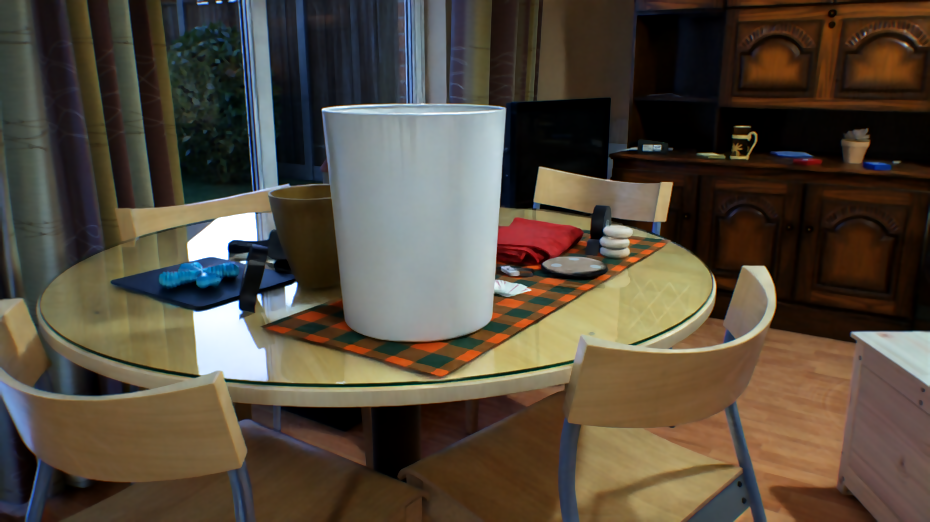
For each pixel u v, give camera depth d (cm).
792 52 307.7
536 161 311.0
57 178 185.6
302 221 116.6
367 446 194.0
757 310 112.8
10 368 96.9
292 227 117.5
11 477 188.4
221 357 95.2
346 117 90.9
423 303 95.6
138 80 198.6
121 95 193.6
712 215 328.2
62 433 80.8
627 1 377.2
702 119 366.3
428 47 348.6
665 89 373.3
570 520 93.5
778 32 309.1
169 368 91.8
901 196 286.3
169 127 207.5
